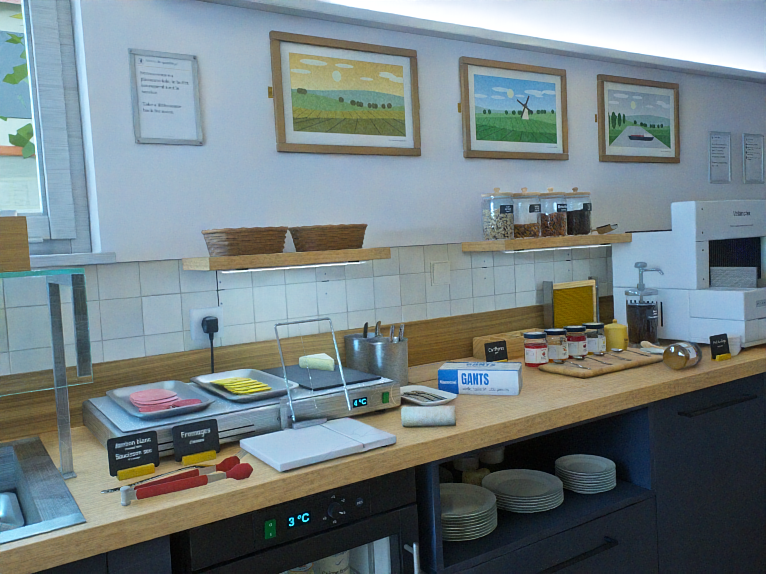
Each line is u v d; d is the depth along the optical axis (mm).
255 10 1909
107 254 1684
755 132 3307
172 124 1787
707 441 1974
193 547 1170
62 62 1752
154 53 1755
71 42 1763
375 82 2116
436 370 2120
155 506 1119
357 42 2067
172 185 1795
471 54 2337
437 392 1766
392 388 1636
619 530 1769
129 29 1729
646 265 2359
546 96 2522
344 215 2081
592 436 1991
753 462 2108
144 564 1115
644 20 2833
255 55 1912
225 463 1260
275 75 1924
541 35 2516
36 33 1700
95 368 1686
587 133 2666
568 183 2615
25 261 1061
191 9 1812
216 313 1829
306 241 1838
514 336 2354
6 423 1585
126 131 1730
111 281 1713
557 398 1700
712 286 2344
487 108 2368
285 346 1963
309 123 1995
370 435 1381
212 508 1152
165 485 1156
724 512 2028
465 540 1585
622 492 1829
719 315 2248
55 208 1731
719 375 1961
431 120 2252
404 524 1407
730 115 3189
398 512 1398
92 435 1582
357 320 2109
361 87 2089
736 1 3186
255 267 1694
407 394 1782
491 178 2402
